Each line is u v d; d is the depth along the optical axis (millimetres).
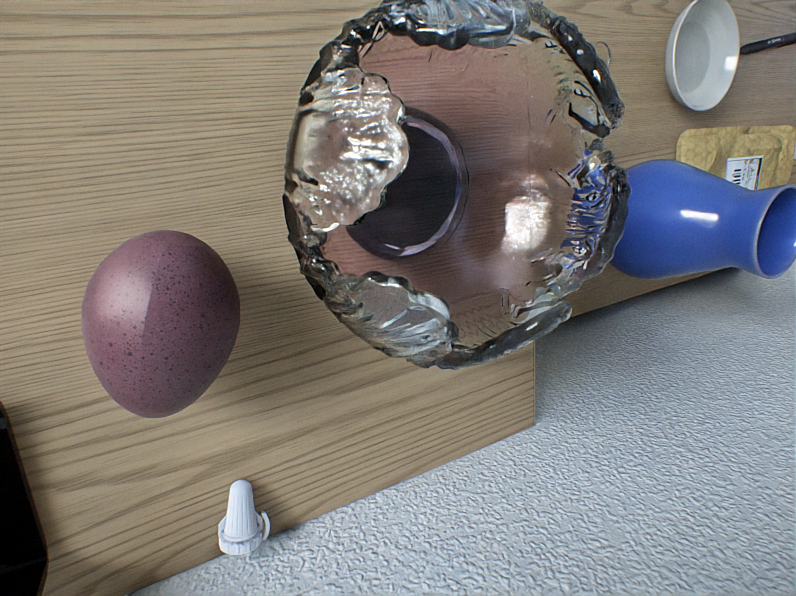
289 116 223
